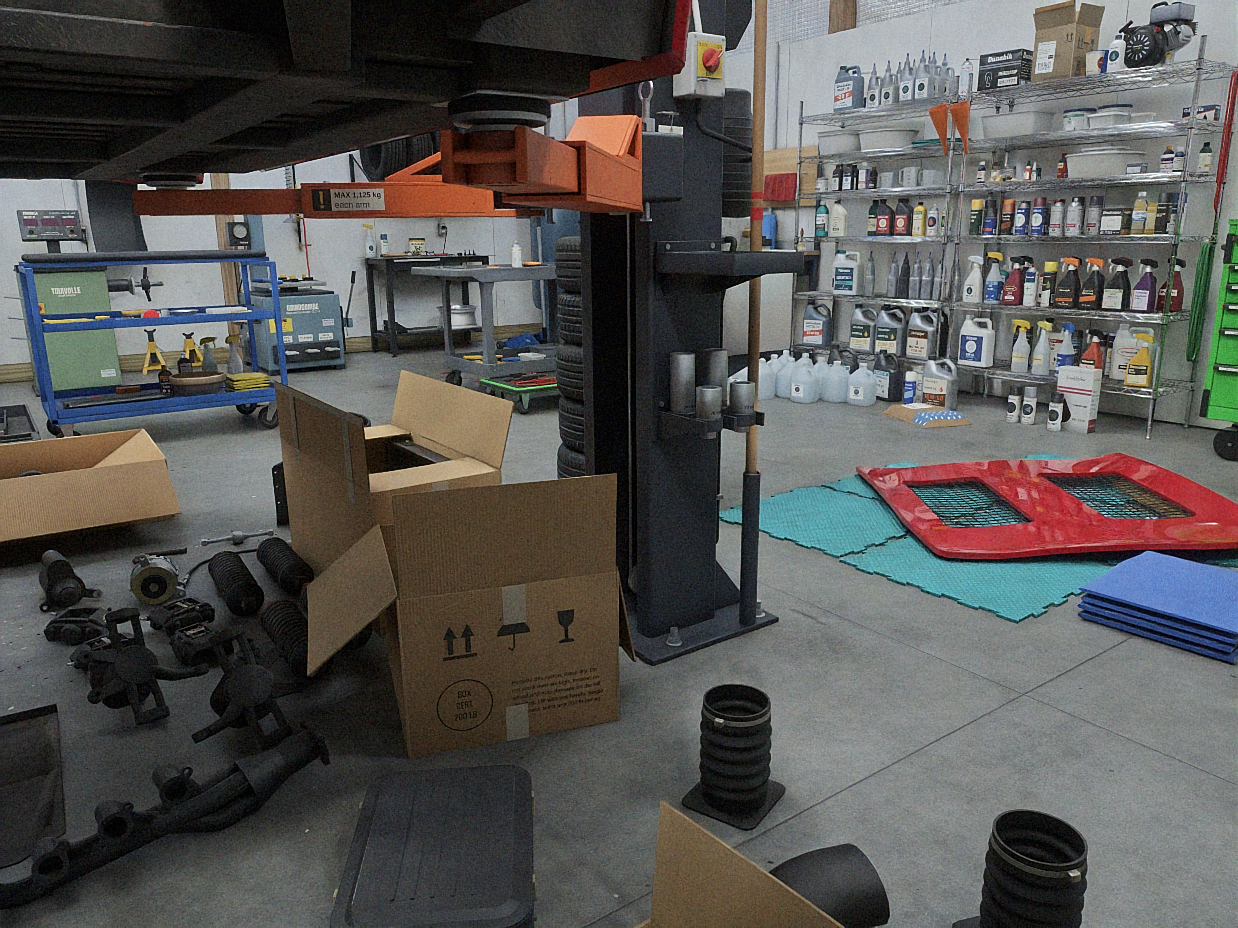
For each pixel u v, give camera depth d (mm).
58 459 3777
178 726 1976
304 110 1302
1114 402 5095
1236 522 2937
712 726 1622
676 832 1077
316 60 802
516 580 1824
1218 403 4039
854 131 5859
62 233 6423
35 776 1790
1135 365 4561
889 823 1622
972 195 5607
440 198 2185
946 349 5752
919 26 5722
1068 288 4777
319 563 2784
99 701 1929
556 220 8557
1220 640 2218
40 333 4277
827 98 6399
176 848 1580
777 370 5869
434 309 8702
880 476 3711
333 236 8010
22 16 697
